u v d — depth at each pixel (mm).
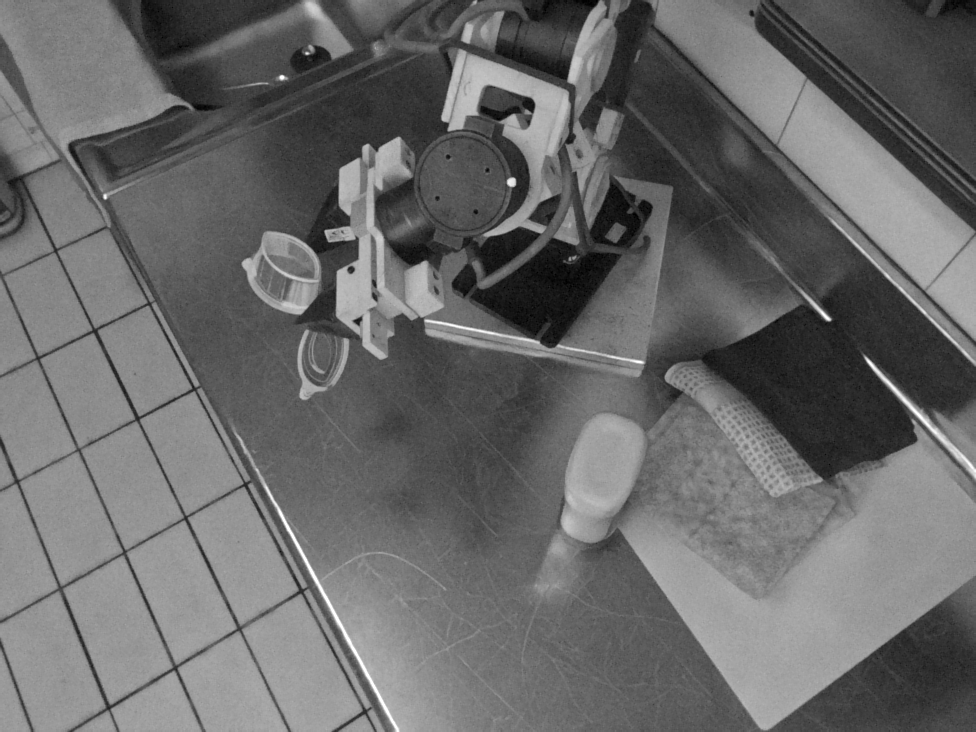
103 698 1509
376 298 567
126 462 1708
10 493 1679
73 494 1678
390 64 1040
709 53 863
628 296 870
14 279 1906
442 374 848
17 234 1961
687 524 736
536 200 526
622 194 913
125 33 1065
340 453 810
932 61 589
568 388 841
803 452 750
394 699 711
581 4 534
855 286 820
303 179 959
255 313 880
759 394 779
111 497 1675
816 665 721
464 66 515
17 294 1888
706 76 886
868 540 770
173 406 1764
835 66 594
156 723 1488
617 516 669
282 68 1384
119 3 1205
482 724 702
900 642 731
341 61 1051
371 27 1316
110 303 1877
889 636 732
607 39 526
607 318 858
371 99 1014
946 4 600
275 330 871
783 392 800
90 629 1561
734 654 725
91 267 1920
